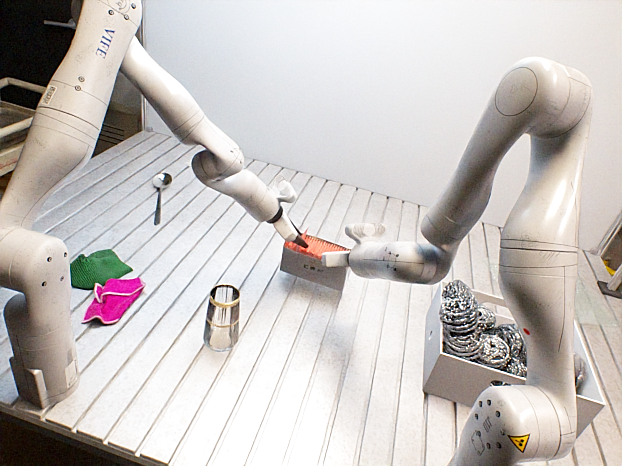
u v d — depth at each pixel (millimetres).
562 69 545
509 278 575
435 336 990
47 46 2428
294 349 1019
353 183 1727
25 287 642
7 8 2302
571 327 558
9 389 811
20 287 645
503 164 1549
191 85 1697
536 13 1313
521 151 1513
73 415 791
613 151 1442
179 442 785
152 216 1337
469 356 943
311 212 1516
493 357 954
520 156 1522
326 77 1556
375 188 1714
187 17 1575
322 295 1172
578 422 902
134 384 862
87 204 1333
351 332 1079
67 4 2335
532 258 554
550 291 548
